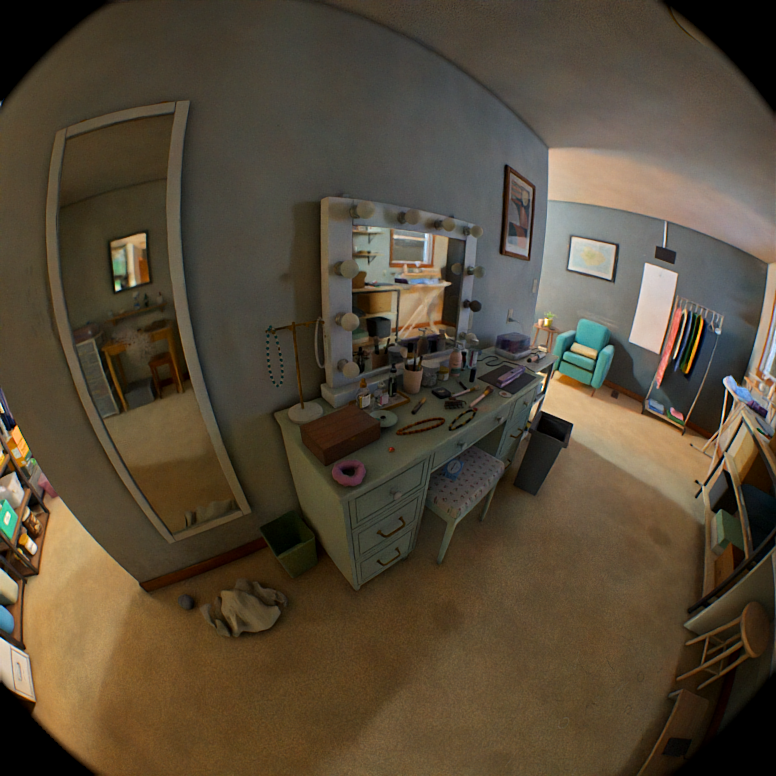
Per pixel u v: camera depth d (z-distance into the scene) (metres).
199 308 0.657
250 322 0.780
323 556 1.173
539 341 3.762
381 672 0.684
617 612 0.720
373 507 0.751
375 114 0.668
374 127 0.697
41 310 0.304
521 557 1.142
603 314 2.833
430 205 1.010
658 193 1.196
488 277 1.472
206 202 0.534
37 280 0.264
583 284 2.933
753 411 0.768
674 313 1.865
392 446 0.802
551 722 0.360
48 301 0.315
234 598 0.824
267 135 0.528
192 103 0.332
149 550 0.752
